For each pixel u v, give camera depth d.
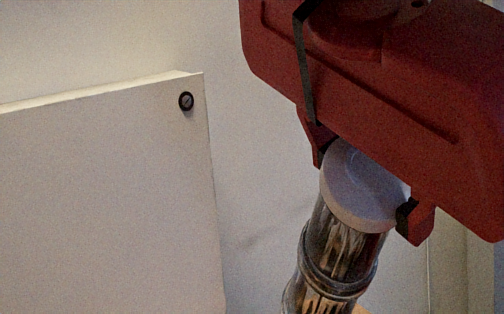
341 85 0.322
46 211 0.596
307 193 0.839
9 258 0.586
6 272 0.587
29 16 0.644
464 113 0.246
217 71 0.752
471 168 0.266
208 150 0.667
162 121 0.638
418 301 0.966
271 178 0.809
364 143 0.326
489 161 0.249
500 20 0.267
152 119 0.633
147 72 0.711
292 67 0.355
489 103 0.238
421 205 0.320
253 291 0.821
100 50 0.683
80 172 0.606
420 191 0.304
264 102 0.788
